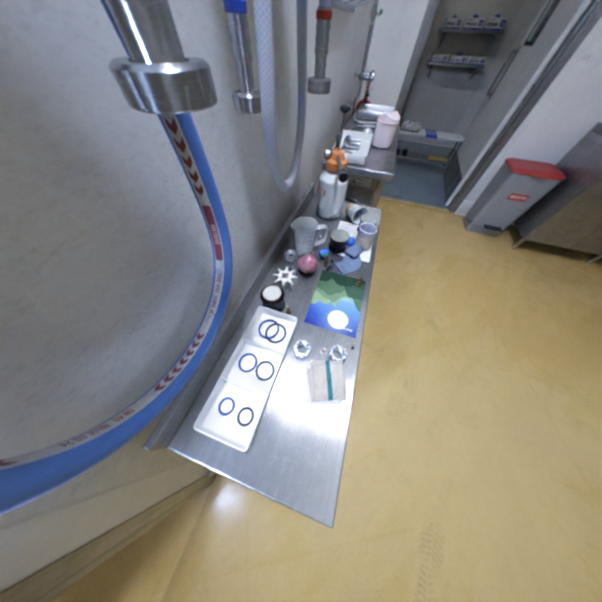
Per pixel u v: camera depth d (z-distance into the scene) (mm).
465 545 858
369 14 1416
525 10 2568
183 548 829
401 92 1801
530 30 1886
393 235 2136
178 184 337
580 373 1317
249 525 873
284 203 841
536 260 1969
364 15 1280
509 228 2280
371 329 1464
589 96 1507
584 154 1584
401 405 1174
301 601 761
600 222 1630
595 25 1294
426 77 3261
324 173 793
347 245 800
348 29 1029
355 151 1155
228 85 381
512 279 1806
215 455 408
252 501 918
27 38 165
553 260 1977
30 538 269
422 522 895
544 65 1528
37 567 288
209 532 857
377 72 1756
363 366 1302
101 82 214
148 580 778
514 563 832
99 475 346
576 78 1466
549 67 1485
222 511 896
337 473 398
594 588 798
